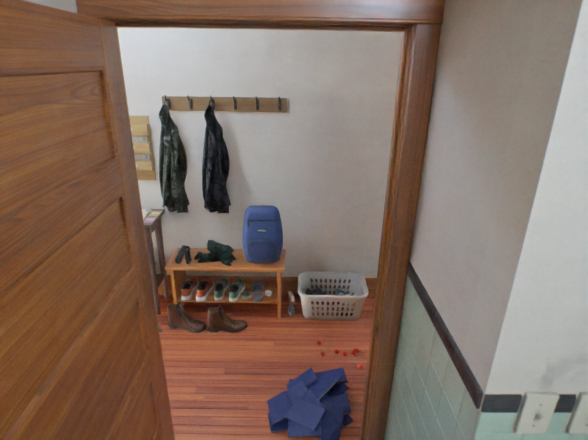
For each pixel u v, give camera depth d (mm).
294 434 2137
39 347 774
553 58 626
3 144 672
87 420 966
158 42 2711
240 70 2780
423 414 1215
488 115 840
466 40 953
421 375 1241
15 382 702
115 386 1134
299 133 2945
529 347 791
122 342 1187
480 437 880
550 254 713
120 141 1143
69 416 883
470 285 916
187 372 2588
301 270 3379
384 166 3040
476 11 900
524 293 744
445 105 1085
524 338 783
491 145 826
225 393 2429
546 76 644
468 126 938
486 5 852
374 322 1560
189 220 3206
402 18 1104
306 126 2926
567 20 593
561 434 878
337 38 2703
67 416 875
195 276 3393
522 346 790
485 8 856
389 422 1636
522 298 748
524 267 723
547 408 838
